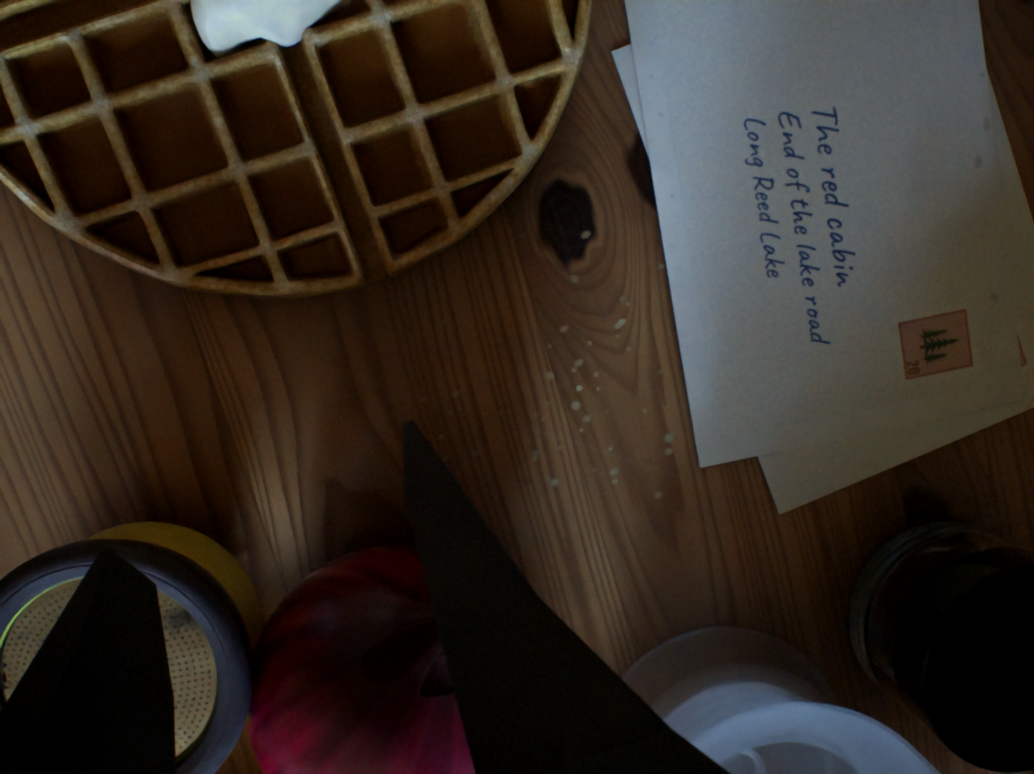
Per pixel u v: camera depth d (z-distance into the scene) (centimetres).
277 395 29.5
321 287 27.6
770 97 30.1
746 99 30.0
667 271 30.4
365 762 23.4
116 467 29.2
